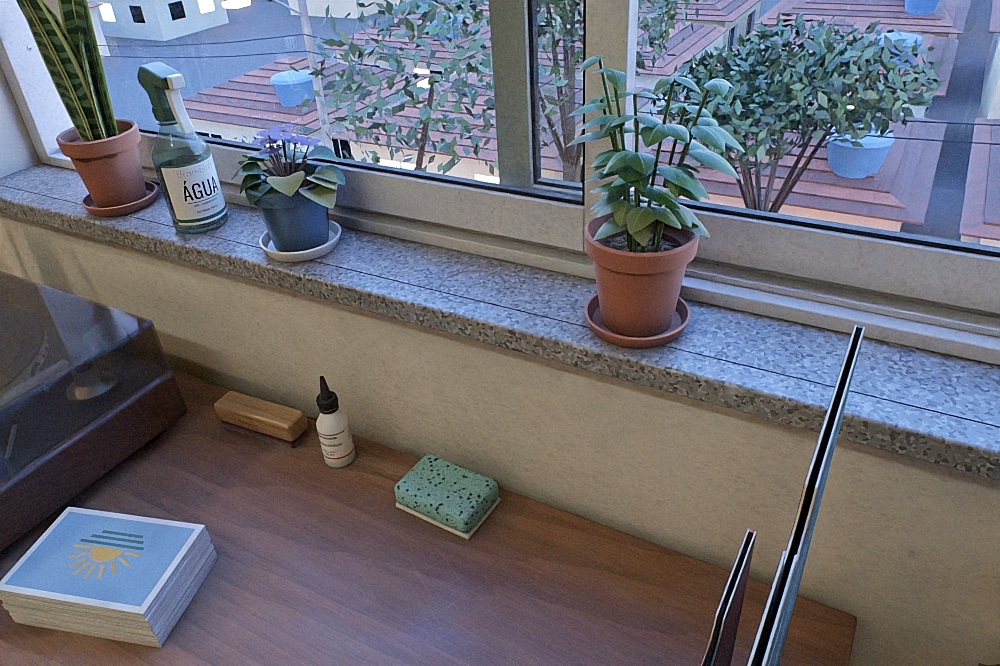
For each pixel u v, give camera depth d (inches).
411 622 25.72
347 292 28.44
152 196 35.85
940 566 23.09
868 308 23.72
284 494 31.18
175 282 36.18
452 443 31.96
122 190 34.90
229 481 32.02
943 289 23.08
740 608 19.71
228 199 35.60
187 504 31.03
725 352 23.37
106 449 31.37
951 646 24.45
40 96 40.32
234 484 31.85
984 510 21.40
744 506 25.74
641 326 23.65
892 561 23.88
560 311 25.93
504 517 29.42
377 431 34.24
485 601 26.25
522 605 26.02
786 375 22.28
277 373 35.86
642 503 28.13
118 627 25.28
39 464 28.95
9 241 42.52
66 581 25.80
